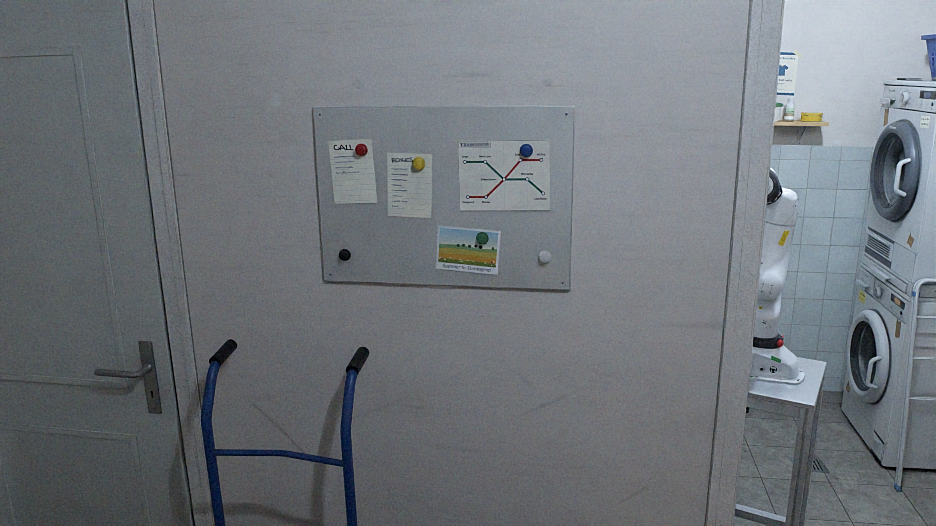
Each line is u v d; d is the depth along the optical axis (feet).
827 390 12.859
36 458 6.698
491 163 5.247
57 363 6.364
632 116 5.036
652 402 5.571
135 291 6.031
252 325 5.974
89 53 5.537
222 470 6.416
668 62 4.903
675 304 5.338
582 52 4.978
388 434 6.033
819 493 10.121
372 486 6.196
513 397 5.754
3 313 6.322
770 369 7.734
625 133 5.074
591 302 5.441
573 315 5.491
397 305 5.709
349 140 5.377
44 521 6.893
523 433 5.824
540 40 5.003
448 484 6.066
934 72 10.289
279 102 5.430
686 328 5.372
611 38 4.923
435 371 5.807
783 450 11.297
